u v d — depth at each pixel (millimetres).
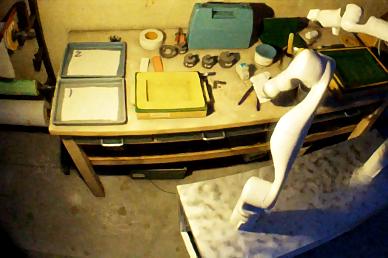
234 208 920
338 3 2092
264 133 1792
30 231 1071
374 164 1177
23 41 1104
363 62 1824
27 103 1450
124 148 1475
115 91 1282
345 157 1294
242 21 1637
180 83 1381
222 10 1584
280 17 2007
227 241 869
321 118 1579
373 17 994
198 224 906
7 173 1325
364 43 2165
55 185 1446
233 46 1723
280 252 858
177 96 1310
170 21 1759
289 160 770
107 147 1444
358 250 1506
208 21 1574
